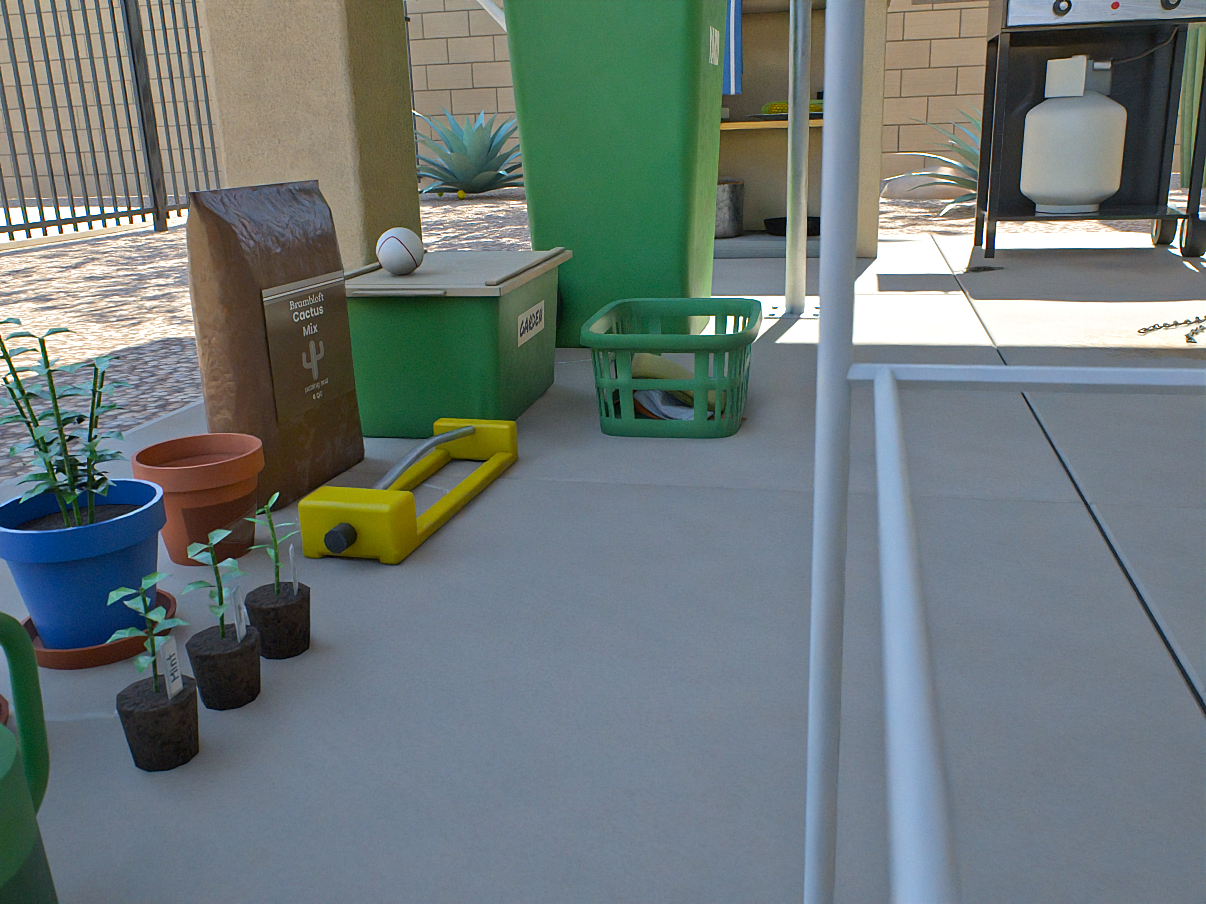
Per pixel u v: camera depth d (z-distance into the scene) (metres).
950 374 0.484
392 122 2.068
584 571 1.145
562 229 2.230
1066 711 0.845
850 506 1.311
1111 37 3.618
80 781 0.798
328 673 0.946
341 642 1.003
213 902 0.666
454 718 0.866
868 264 3.493
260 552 1.229
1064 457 1.474
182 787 0.786
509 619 1.039
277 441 1.349
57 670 0.968
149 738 0.795
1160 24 3.224
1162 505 1.284
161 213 5.778
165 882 0.686
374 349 1.623
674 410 1.682
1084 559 1.131
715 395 1.722
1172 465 1.420
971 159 5.174
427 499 1.389
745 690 0.893
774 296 2.915
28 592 0.958
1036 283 2.982
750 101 3.985
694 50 2.065
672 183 2.147
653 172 2.148
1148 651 0.935
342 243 1.985
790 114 2.490
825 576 0.522
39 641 1.013
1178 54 3.566
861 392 1.857
